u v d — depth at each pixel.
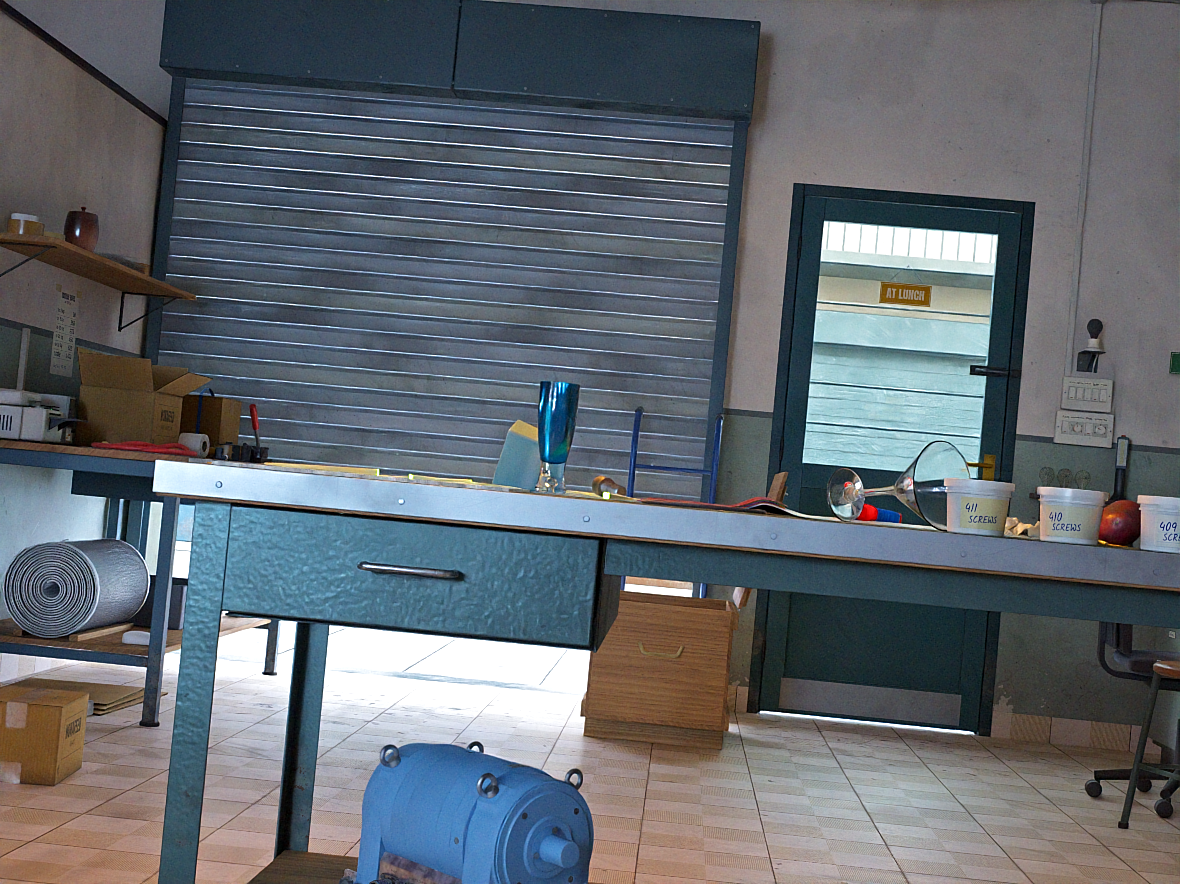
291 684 2.695
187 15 6.663
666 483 6.649
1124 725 6.605
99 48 6.947
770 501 2.410
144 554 6.848
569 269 6.711
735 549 1.998
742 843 4.104
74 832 3.569
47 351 5.818
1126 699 6.616
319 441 6.745
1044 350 6.679
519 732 5.599
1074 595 2.017
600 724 5.653
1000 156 6.714
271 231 6.776
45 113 5.614
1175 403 6.642
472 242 6.740
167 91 6.924
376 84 6.625
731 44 6.531
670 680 5.584
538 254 6.709
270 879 2.519
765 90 6.779
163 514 5.048
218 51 6.650
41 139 5.600
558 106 6.716
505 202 6.728
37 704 4.027
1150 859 4.384
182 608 5.734
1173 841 4.682
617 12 6.562
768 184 6.765
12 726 4.021
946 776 5.498
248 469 2.032
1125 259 6.672
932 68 6.742
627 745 5.531
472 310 6.717
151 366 5.509
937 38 6.745
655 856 3.864
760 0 6.792
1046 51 6.717
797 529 1.991
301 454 6.739
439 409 6.713
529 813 2.179
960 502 2.038
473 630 2.038
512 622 2.036
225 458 5.661
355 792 4.297
